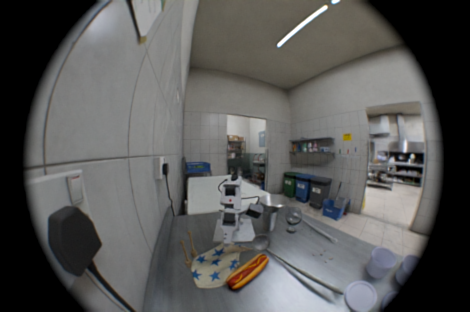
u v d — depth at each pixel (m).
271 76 2.523
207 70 2.244
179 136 1.437
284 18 0.801
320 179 2.014
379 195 1.727
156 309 0.080
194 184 1.231
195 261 0.248
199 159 2.378
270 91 2.905
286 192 2.905
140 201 0.243
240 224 0.485
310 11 0.526
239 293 0.172
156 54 0.245
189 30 0.738
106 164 0.121
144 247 0.196
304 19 0.700
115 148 0.148
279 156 3.134
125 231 0.143
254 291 0.175
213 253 0.253
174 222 0.486
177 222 0.490
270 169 3.047
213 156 2.480
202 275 0.223
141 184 0.264
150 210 0.303
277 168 3.137
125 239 0.134
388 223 0.730
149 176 0.336
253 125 5.346
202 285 0.189
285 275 0.210
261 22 0.962
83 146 0.070
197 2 0.510
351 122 1.554
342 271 0.151
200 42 1.391
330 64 1.504
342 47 0.914
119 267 0.084
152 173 0.370
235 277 0.203
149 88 0.276
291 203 2.500
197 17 0.837
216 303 0.142
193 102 2.226
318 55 1.388
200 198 0.838
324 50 1.195
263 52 1.681
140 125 0.257
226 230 0.260
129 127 0.197
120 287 0.059
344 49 0.932
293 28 0.944
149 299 0.089
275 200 0.682
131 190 0.203
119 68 0.106
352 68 1.153
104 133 0.112
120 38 0.068
